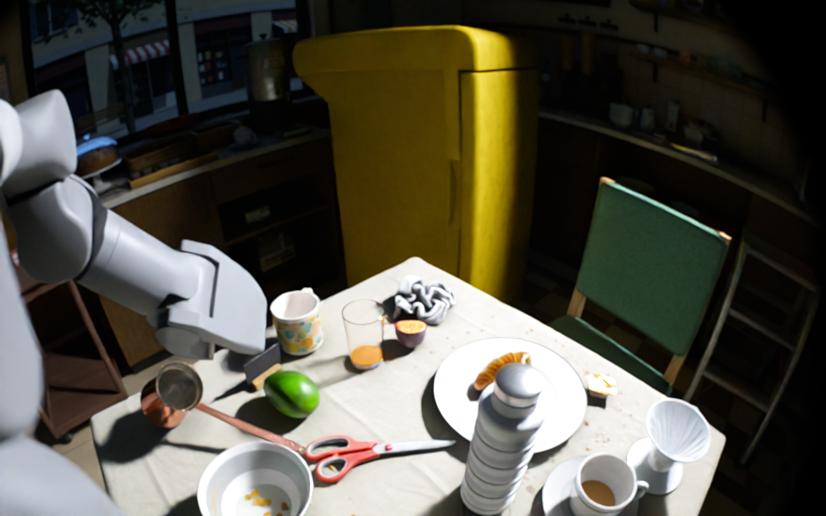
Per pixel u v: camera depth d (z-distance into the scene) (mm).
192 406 581
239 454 516
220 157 1654
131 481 533
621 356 1060
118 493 511
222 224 2036
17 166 157
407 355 746
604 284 1087
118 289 299
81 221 245
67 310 1917
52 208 223
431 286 864
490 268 1519
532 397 364
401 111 1225
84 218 252
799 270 892
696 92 1661
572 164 2043
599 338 1132
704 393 1454
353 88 1272
